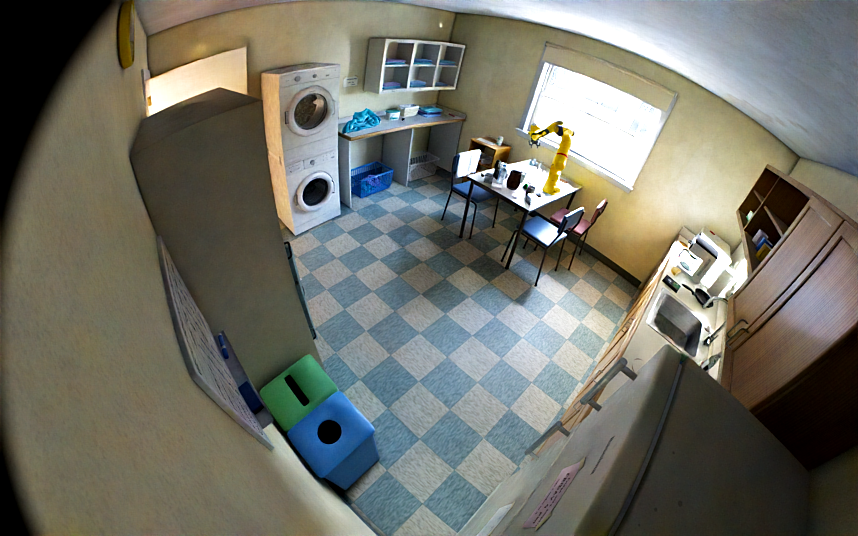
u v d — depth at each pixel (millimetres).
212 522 163
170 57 727
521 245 3509
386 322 2426
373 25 2065
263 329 1172
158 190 450
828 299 481
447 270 2957
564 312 3004
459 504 1746
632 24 1030
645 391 549
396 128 2910
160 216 499
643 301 2327
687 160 2428
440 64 2922
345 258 2737
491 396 2270
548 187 2873
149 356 223
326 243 2800
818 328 485
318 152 2329
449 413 2108
